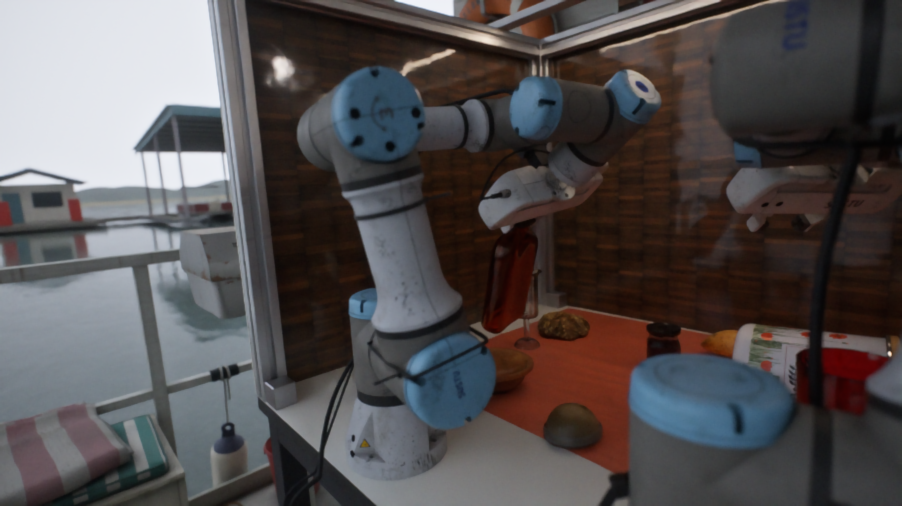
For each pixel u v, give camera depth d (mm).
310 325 818
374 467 524
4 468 1066
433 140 516
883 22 224
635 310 1066
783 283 839
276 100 748
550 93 448
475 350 420
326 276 832
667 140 959
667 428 260
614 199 1067
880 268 737
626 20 958
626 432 595
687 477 256
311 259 810
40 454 1118
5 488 988
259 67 727
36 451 1132
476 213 1070
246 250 699
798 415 252
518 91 477
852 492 217
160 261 1470
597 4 1682
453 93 996
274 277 730
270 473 1781
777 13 252
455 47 989
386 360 431
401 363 416
